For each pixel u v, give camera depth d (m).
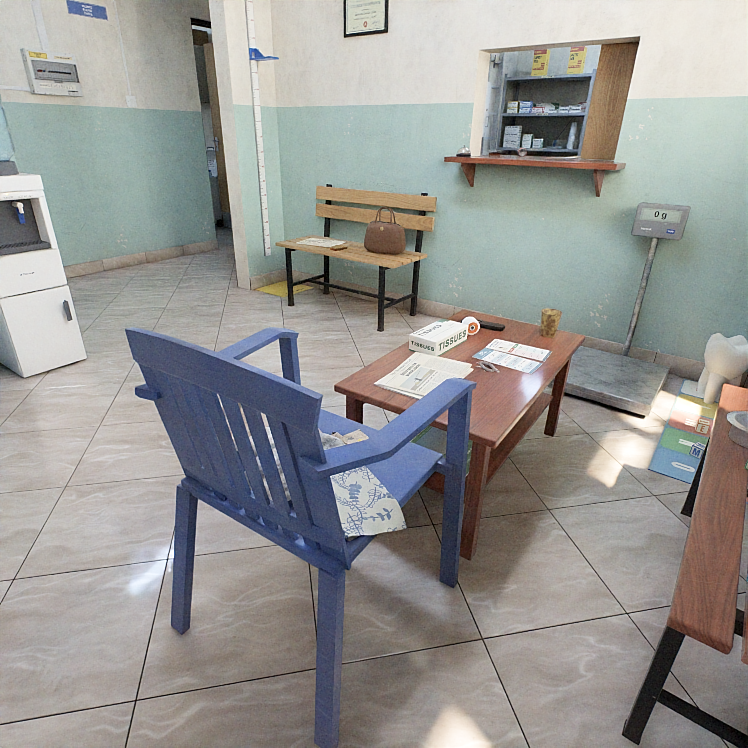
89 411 2.191
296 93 3.488
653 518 1.627
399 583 1.376
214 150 6.236
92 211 4.170
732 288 2.352
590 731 1.041
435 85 2.877
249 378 0.722
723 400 1.440
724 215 2.277
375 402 1.418
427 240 3.256
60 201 3.959
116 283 4.025
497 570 1.423
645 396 2.226
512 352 1.730
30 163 3.729
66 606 1.294
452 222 3.105
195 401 0.853
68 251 4.106
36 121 3.688
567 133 6.403
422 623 1.265
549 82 6.329
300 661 1.169
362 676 1.139
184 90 4.516
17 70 3.517
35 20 3.510
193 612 1.284
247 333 3.068
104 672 1.138
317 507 0.836
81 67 3.824
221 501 1.035
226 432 0.850
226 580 1.377
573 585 1.379
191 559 1.161
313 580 1.381
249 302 3.628
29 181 2.239
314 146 3.550
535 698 1.100
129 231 4.465
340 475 1.114
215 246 5.223
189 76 4.518
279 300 3.681
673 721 1.061
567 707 1.084
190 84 4.546
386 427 0.885
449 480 1.200
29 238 2.393
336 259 3.789
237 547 1.487
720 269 2.355
